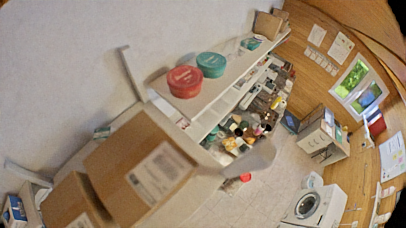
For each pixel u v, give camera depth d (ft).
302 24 3.705
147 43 1.210
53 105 0.713
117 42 0.947
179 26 1.357
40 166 0.702
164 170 0.750
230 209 4.644
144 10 0.914
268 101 4.464
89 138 1.278
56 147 0.881
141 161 0.774
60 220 0.381
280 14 2.870
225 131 3.667
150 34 1.160
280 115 4.104
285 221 3.597
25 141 0.489
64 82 0.727
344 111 3.984
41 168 0.718
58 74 0.643
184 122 2.415
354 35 1.794
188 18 1.358
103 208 0.660
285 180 5.225
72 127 1.000
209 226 4.197
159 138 0.875
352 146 3.382
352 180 2.263
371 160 1.566
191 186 1.054
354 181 2.100
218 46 2.231
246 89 3.086
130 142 0.848
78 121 1.041
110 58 0.994
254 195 4.956
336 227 1.331
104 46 0.871
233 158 3.273
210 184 1.066
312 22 3.246
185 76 1.399
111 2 0.643
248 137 3.629
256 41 2.278
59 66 0.619
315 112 5.758
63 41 0.539
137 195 0.645
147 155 0.801
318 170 5.234
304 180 4.811
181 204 0.954
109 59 0.992
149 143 0.851
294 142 6.478
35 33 0.292
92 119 1.195
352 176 2.400
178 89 1.308
